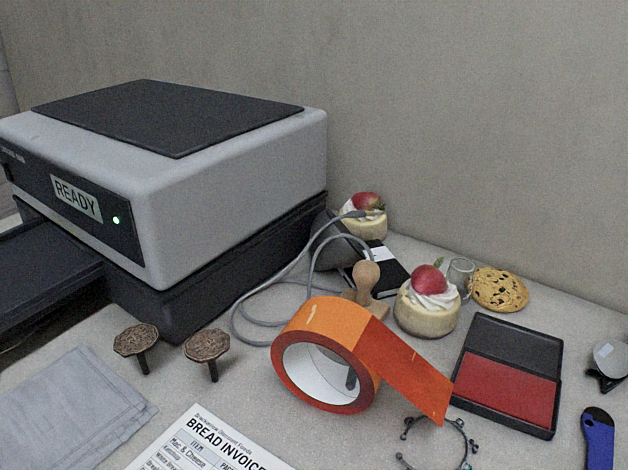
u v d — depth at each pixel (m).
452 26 0.495
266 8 0.642
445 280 0.480
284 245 0.571
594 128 0.448
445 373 0.437
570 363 0.442
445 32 0.504
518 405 0.384
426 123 0.573
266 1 0.636
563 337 0.477
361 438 0.373
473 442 0.363
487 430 0.377
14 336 0.456
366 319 0.370
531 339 0.472
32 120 0.539
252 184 0.476
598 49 0.411
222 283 0.487
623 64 0.402
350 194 0.706
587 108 0.444
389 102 0.592
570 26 0.418
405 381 0.348
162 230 0.389
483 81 0.503
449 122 0.553
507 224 0.564
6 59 1.349
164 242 0.396
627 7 0.375
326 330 0.350
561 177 0.495
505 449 0.359
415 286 0.471
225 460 0.350
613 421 0.366
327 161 0.705
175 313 0.437
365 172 0.669
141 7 0.811
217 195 0.436
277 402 0.407
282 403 0.406
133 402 0.396
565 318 0.505
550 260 0.547
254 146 0.460
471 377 0.415
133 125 0.483
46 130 0.497
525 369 0.422
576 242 0.516
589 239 0.504
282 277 0.575
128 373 0.430
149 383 0.420
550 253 0.543
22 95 1.380
